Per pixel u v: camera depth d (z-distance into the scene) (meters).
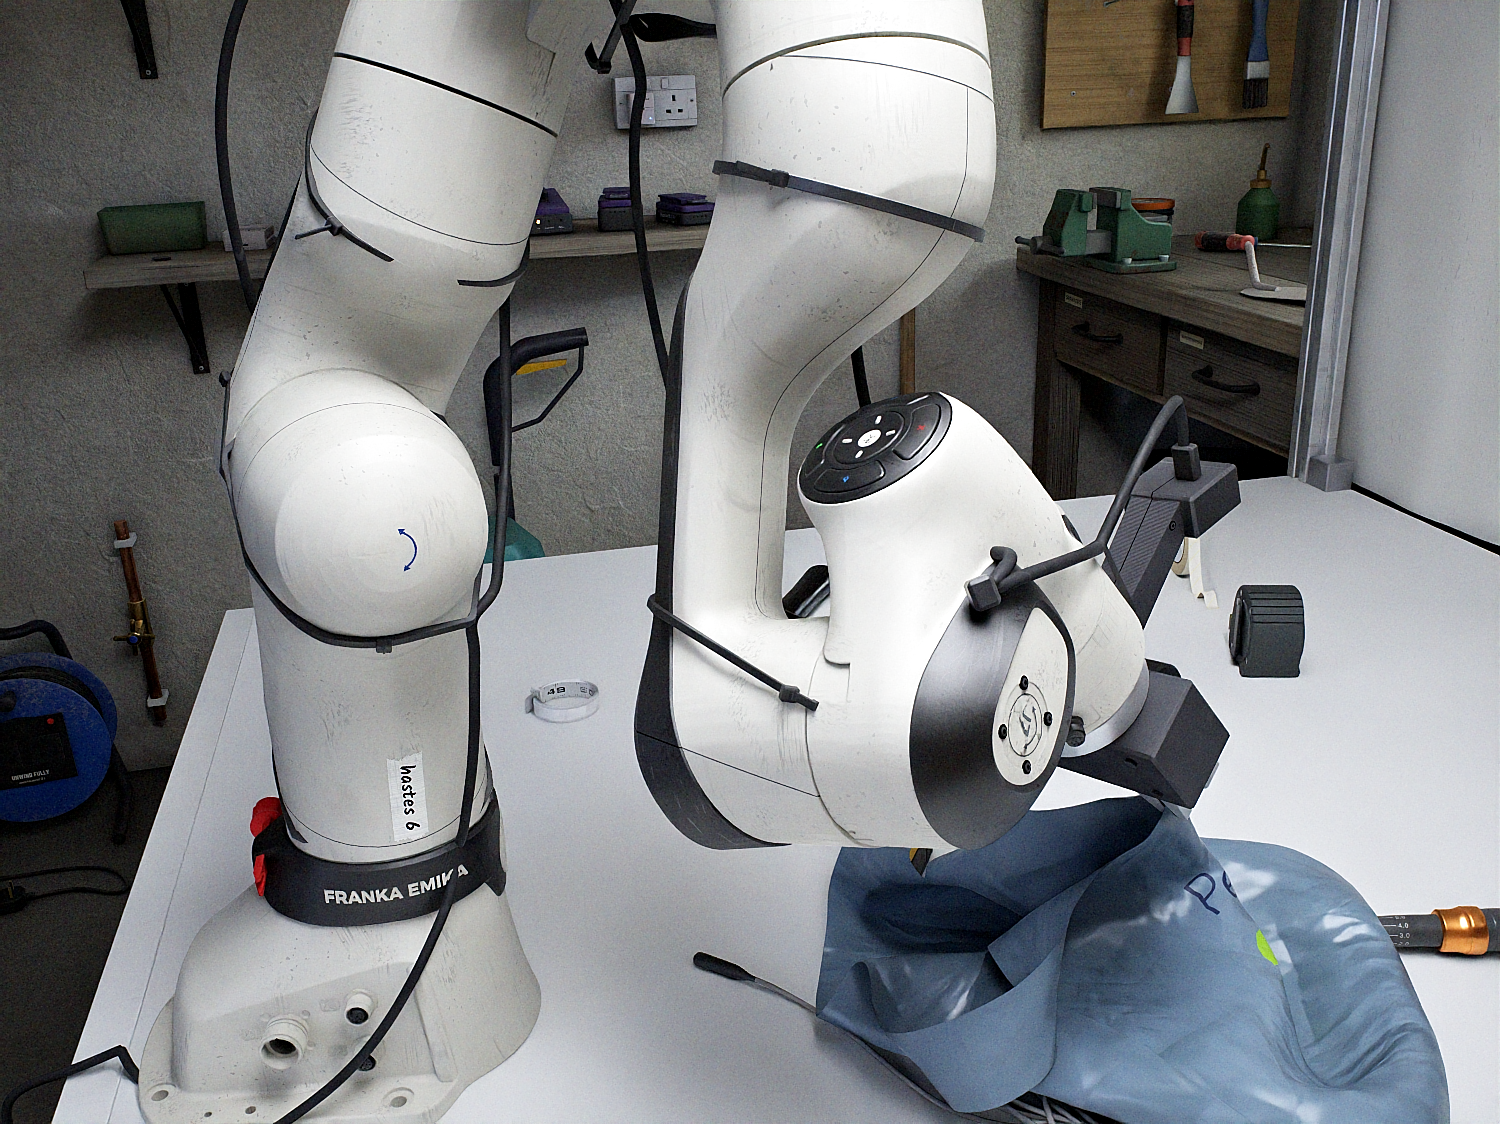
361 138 0.612
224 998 0.720
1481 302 1.465
